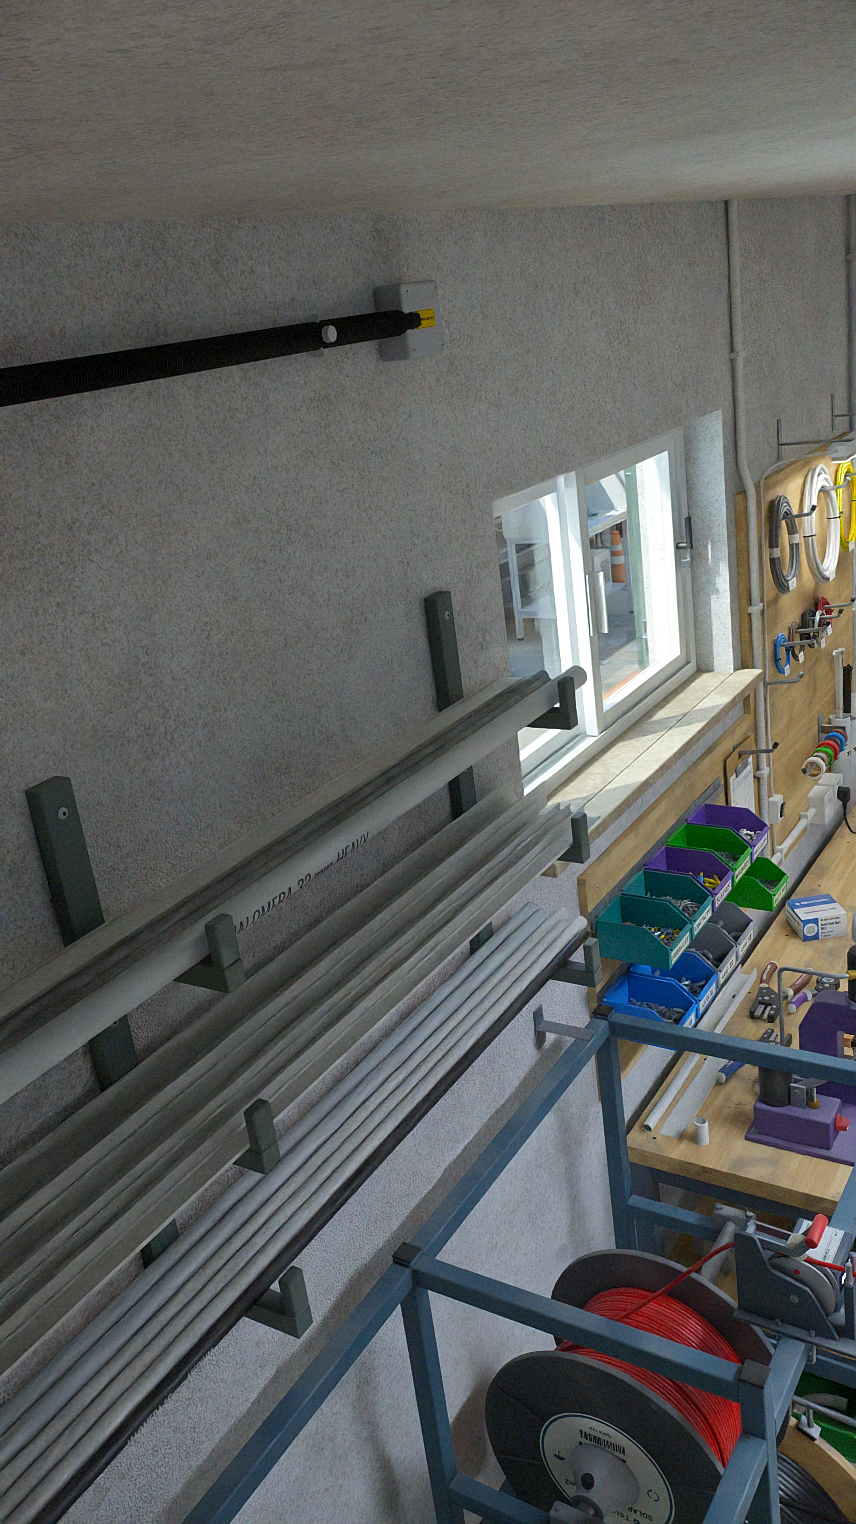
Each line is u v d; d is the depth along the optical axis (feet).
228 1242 4.487
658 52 2.359
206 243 4.400
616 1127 7.270
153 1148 4.057
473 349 5.935
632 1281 6.201
